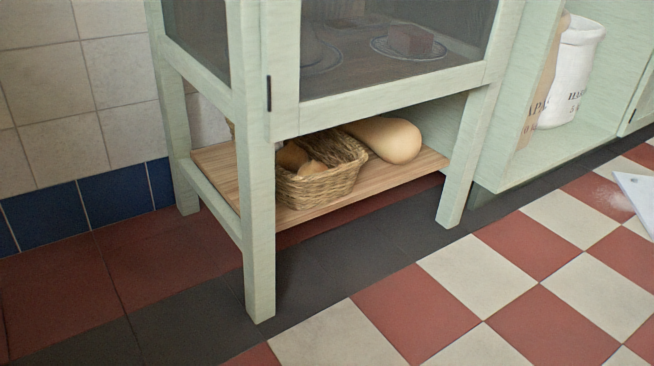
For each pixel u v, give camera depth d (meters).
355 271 1.022
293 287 0.973
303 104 0.654
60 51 0.850
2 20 0.773
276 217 0.872
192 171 1.014
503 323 0.933
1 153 0.876
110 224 1.100
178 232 1.094
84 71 0.893
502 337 0.906
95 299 0.912
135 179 1.076
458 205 1.137
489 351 0.875
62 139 0.933
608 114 1.460
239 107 0.638
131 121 1.000
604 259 1.118
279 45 0.578
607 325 0.946
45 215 0.991
